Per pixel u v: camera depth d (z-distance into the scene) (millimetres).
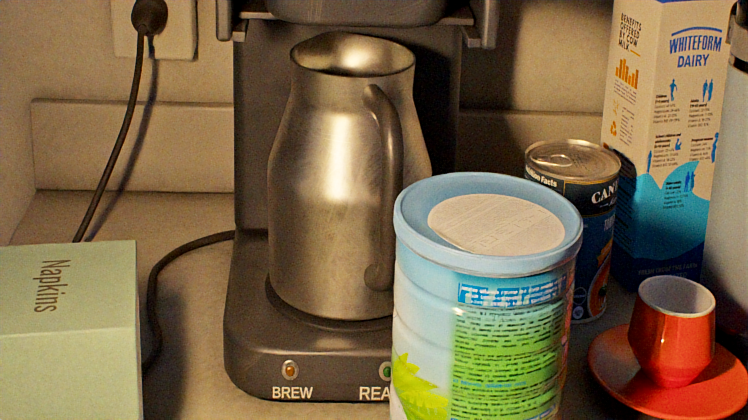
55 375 686
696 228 1056
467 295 702
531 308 710
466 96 1217
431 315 719
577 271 985
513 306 703
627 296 1051
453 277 702
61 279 735
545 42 1203
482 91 1216
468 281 699
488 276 693
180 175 1204
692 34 989
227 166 1204
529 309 709
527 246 711
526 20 1194
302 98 860
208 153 1198
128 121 1027
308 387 863
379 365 860
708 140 1030
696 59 999
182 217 1159
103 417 701
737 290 948
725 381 899
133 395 701
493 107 1222
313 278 872
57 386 689
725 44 1004
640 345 882
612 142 1066
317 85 844
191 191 1210
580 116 1209
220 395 880
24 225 1127
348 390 866
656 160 1018
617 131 1056
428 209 754
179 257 1081
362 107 843
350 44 933
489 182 798
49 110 1174
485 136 1208
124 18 1122
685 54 993
